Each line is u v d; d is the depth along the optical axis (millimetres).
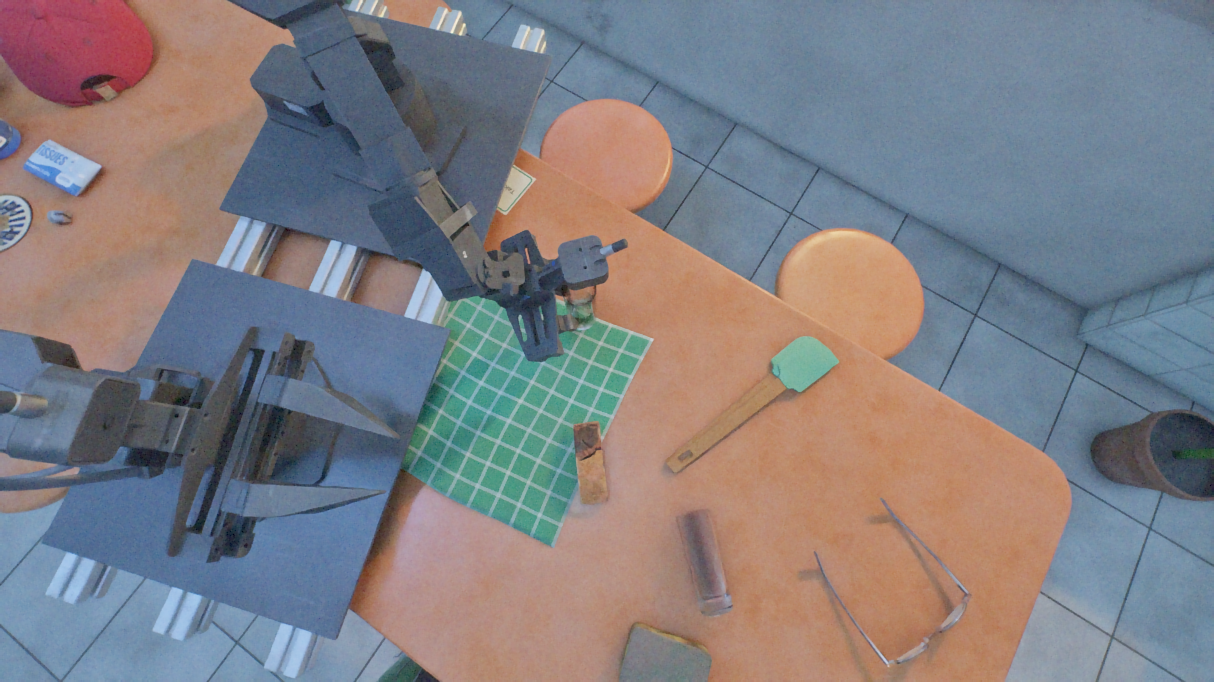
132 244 782
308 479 633
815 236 1108
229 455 341
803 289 1077
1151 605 1314
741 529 667
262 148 772
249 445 345
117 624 1315
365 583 652
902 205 1595
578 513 674
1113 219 1252
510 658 629
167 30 891
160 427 325
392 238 478
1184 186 1104
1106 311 1447
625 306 750
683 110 1726
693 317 745
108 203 801
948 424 702
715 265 767
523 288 561
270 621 1315
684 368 725
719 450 694
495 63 812
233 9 903
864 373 722
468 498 678
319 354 686
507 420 706
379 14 877
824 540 663
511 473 687
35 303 757
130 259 775
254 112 845
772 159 1673
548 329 600
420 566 657
